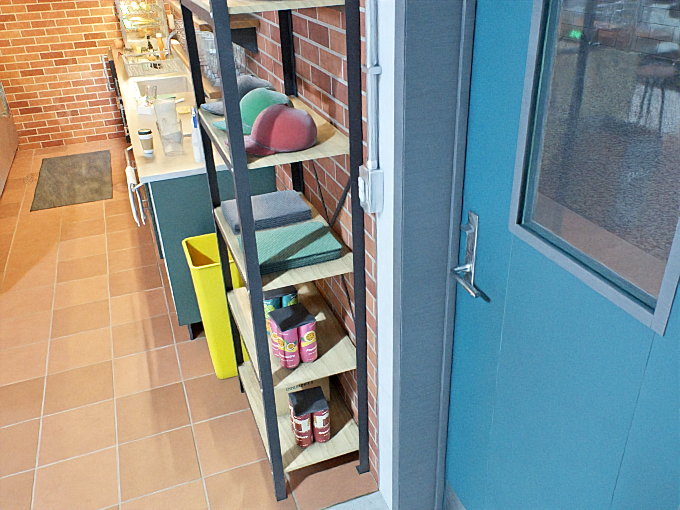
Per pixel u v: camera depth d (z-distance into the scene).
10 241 4.143
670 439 1.025
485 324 1.539
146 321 3.221
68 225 4.336
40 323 3.247
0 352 3.035
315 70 1.926
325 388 2.382
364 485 2.222
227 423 2.529
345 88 1.701
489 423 1.628
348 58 1.535
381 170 1.554
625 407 1.112
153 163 2.742
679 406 0.991
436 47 1.323
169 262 2.821
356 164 1.679
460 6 1.300
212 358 2.739
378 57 1.446
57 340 3.104
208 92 2.555
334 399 2.427
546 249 1.232
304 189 2.359
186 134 3.023
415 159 1.432
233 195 2.782
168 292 3.472
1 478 2.329
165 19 5.247
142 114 3.493
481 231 1.465
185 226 2.768
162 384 2.766
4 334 3.172
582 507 1.305
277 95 1.820
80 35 5.627
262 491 2.218
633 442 1.111
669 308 0.964
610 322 1.103
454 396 1.805
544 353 1.319
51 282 3.628
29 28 5.468
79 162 5.521
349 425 2.298
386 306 1.741
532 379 1.385
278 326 1.943
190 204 2.729
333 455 2.178
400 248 1.538
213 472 2.305
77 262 3.838
